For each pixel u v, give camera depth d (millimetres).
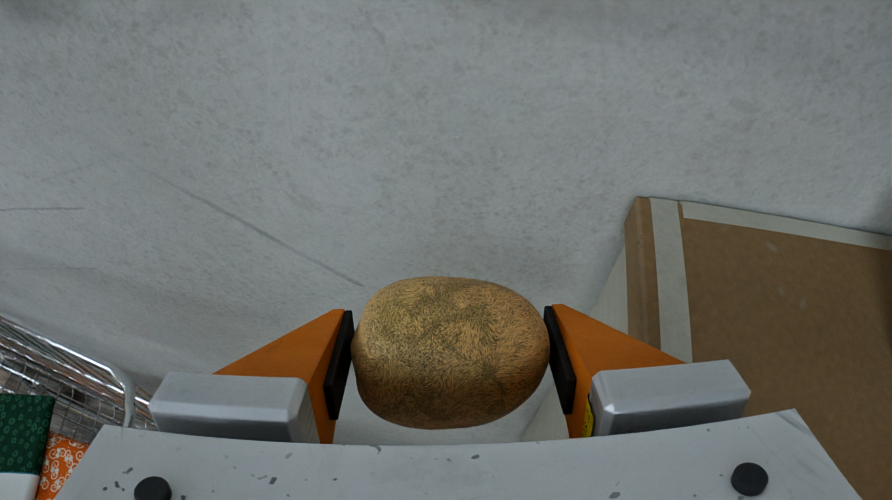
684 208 248
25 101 255
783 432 75
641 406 87
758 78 186
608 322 302
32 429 592
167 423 88
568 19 184
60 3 194
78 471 69
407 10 191
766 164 224
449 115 235
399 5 189
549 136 236
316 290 404
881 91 172
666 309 218
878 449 176
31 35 211
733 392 87
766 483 64
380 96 231
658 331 213
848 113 186
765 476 65
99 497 65
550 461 76
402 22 196
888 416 184
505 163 256
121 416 1150
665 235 239
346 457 78
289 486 72
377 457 78
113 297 506
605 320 310
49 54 222
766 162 223
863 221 240
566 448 78
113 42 214
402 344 113
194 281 429
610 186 258
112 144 283
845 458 176
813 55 169
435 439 783
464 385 113
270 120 252
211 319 499
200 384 93
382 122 244
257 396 90
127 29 207
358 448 80
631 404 87
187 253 387
